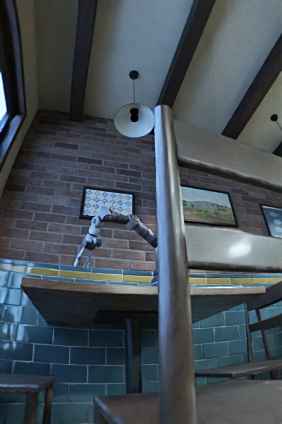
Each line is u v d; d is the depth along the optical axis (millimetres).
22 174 1724
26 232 1489
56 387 1054
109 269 1515
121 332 1316
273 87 2068
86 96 2139
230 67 1922
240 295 760
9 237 1438
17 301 1241
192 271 1669
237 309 1587
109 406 348
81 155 1990
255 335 1506
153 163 2167
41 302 739
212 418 248
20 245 1430
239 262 253
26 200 1616
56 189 1740
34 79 1854
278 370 1394
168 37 1704
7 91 1563
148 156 2203
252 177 325
